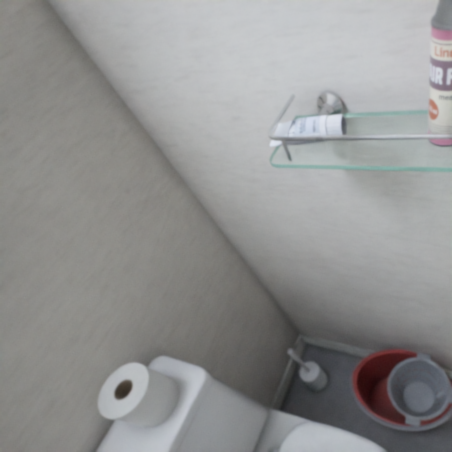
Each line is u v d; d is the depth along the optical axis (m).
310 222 0.756
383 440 1.299
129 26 0.482
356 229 0.723
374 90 0.446
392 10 0.364
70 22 0.509
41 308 0.550
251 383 1.217
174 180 0.751
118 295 0.673
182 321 0.848
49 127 0.518
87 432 0.662
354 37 0.399
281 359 1.413
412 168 0.379
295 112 0.516
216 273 0.936
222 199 0.792
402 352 1.210
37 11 0.481
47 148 0.520
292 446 0.927
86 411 0.652
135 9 0.457
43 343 0.562
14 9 0.458
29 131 0.496
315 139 0.397
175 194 0.760
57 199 0.545
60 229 0.556
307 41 0.420
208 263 0.899
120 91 0.598
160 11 0.448
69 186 0.558
